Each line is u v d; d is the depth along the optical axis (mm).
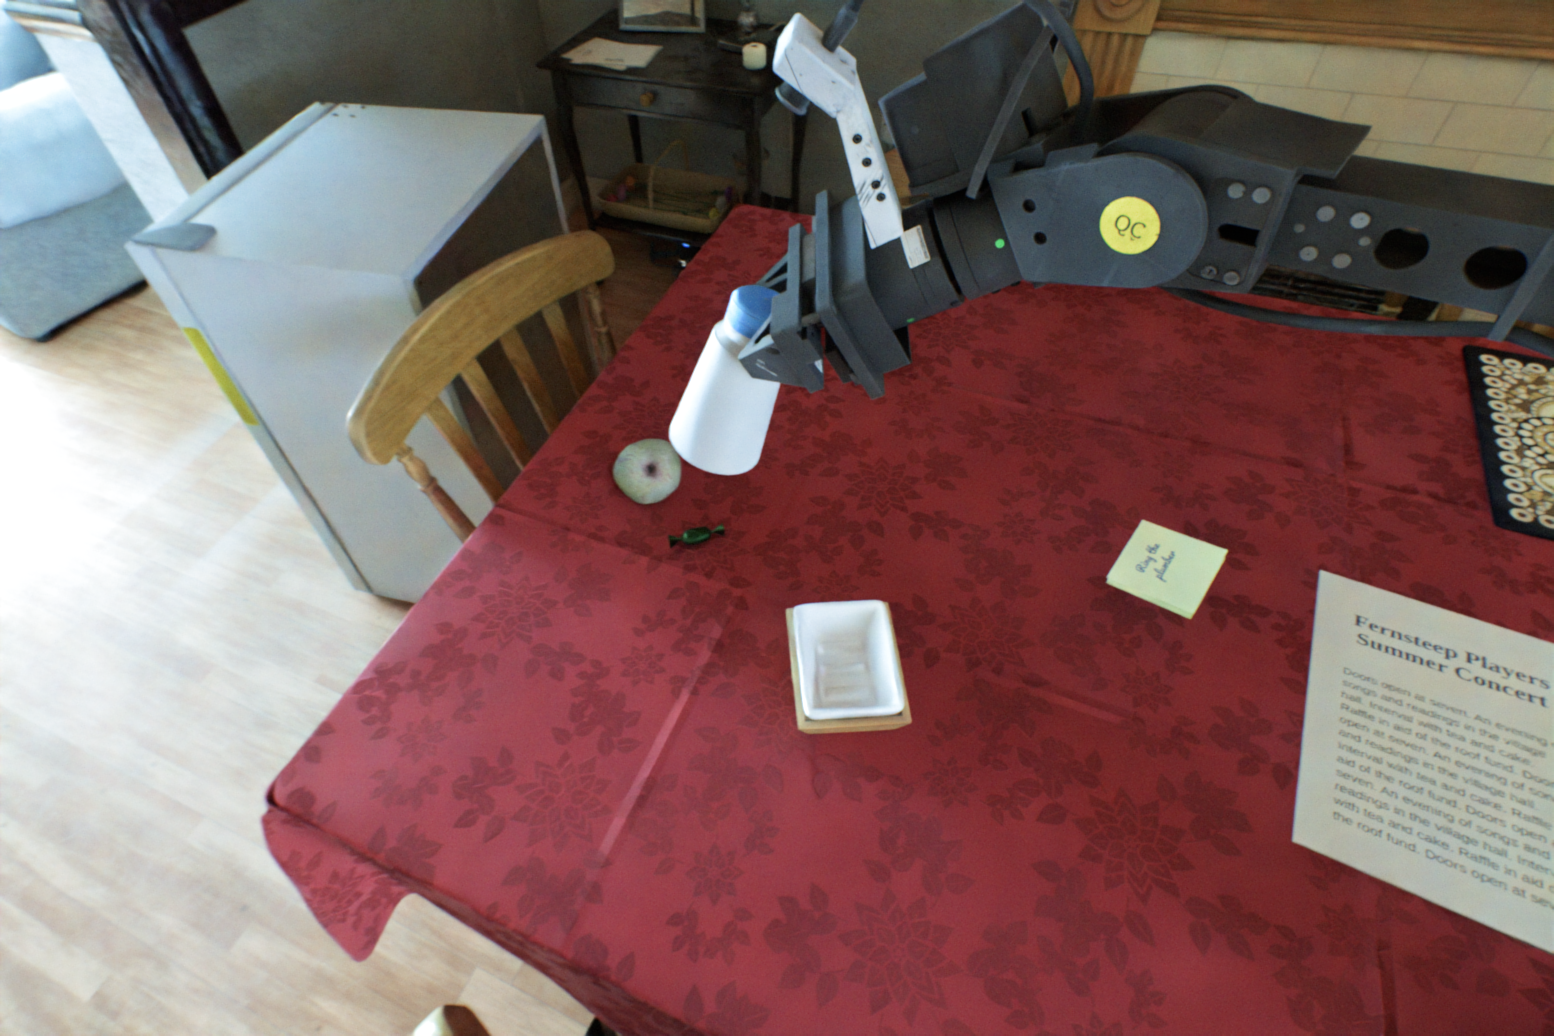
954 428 985
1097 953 610
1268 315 345
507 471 1449
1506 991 583
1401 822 658
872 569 854
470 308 1073
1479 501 868
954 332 1106
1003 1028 583
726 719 752
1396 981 590
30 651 1756
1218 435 953
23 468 2141
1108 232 337
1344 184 302
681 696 770
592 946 633
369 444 953
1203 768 697
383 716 773
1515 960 595
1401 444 927
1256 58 1491
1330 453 925
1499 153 1447
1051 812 680
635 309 2452
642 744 741
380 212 1190
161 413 2258
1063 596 819
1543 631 765
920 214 414
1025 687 756
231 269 1148
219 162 1679
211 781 1536
